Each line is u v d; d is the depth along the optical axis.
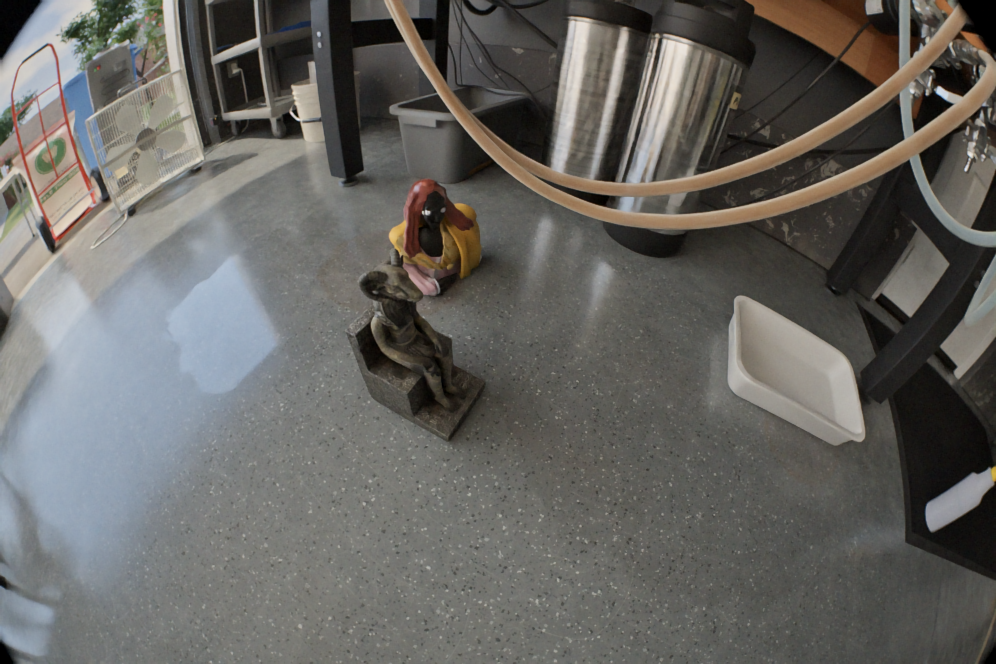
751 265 0.843
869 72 0.338
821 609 0.290
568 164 0.820
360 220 0.795
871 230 0.613
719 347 0.618
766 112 0.771
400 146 1.150
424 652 0.291
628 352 0.589
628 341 0.606
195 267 0.663
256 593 0.298
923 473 0.410
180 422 0.420
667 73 0.483
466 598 0.338
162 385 0.455
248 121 1.470
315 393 0.489
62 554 0.192
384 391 0.445
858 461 0.457
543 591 0.348
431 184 0.527
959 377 0.674
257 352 0.525
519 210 0.867
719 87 0.452
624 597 0.343
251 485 0.386
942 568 0.231
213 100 1.249
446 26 0.837
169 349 0.505
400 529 0.383
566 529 0.398
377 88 1.306
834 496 0.415
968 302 0.240
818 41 0.385
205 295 0.603
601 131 0.733
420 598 0.332
